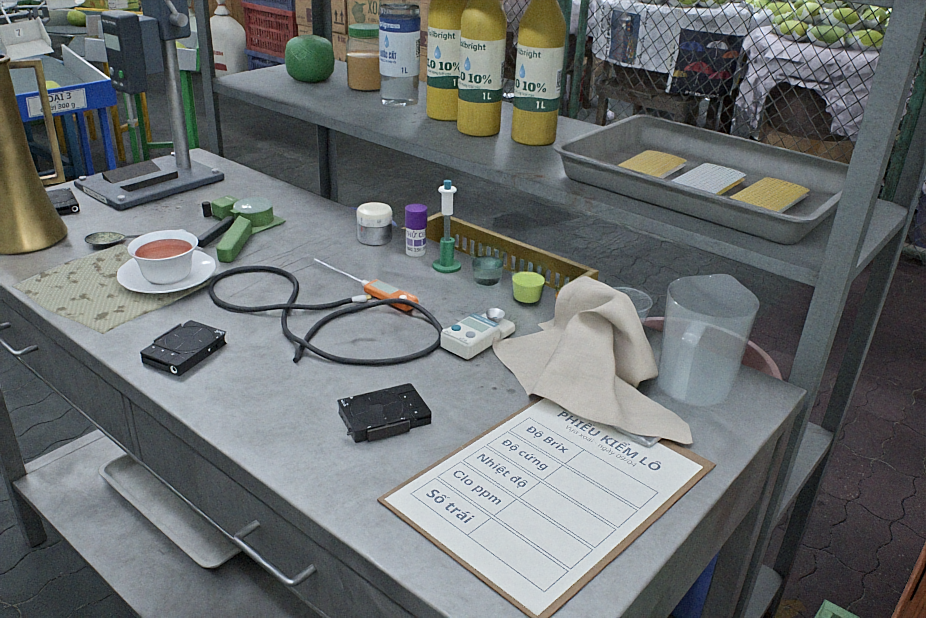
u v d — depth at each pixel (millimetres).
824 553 1881
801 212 1202
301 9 4601
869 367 2604
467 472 890
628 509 847
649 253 3308
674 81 3556
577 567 775
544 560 781
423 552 791
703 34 3834
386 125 1517
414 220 1336
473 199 3756
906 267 3287
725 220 1136
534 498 857
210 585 1490
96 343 1098
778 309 2928
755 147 1343
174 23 1492
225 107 4954
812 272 1036
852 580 1810
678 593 933
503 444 934
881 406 2414
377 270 1320
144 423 1061
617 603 743
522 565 775
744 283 3102
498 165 1342
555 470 898
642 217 1174
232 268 1290
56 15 3949
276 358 1083
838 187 1270
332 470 891
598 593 753
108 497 1680
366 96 1694
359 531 812
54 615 1649
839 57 3416
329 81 1795
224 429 946
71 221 1450
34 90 2859
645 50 3596
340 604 874
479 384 1047
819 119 3676
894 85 891
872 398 2450
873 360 2643
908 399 2451
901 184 1249
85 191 1565
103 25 1460
